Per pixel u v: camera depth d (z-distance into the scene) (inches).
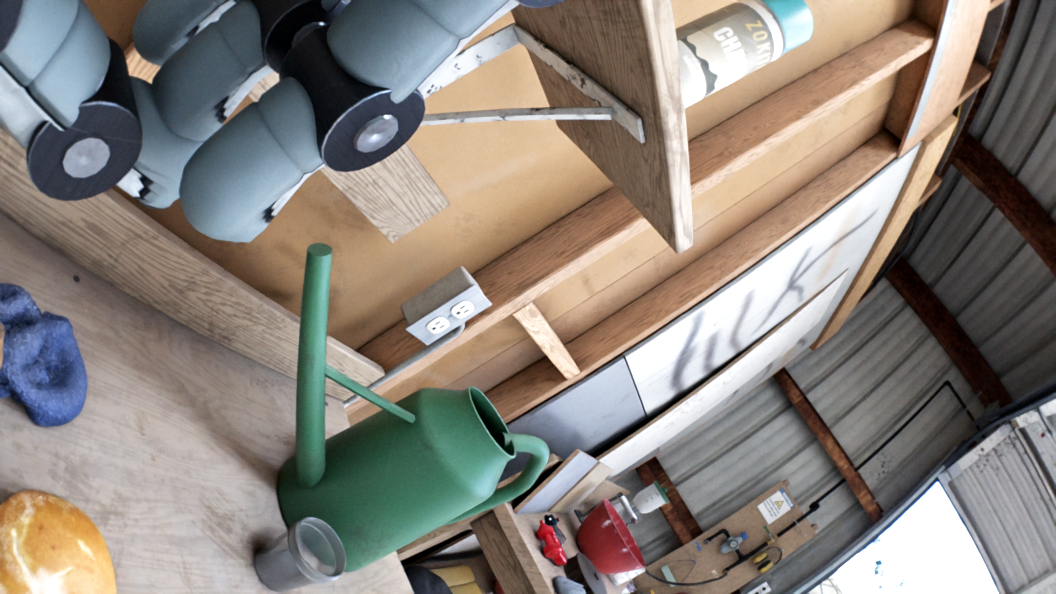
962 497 76.71
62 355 9.97
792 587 91.88
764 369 93.45
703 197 37.78
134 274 14.66
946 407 94.28
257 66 1.98
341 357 25.03
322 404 15.24
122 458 11.13
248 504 15.70
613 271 40.27
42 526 5.81
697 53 13.01
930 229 96.91
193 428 15.28
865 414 103.81
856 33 28.99
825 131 38.69
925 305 107.77
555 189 29.36
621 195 30.98
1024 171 58.51
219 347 19.74
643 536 111.13
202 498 13.62
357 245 25.51
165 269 15.39
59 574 5.49
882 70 28.68
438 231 27.64
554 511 55.47
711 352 60.03
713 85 13.79
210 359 18.62
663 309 44.87
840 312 88.75
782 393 114.95
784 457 108.64
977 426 85.03
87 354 11.69
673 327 45.72
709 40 12.96
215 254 21.05
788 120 29.35
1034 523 56.96
